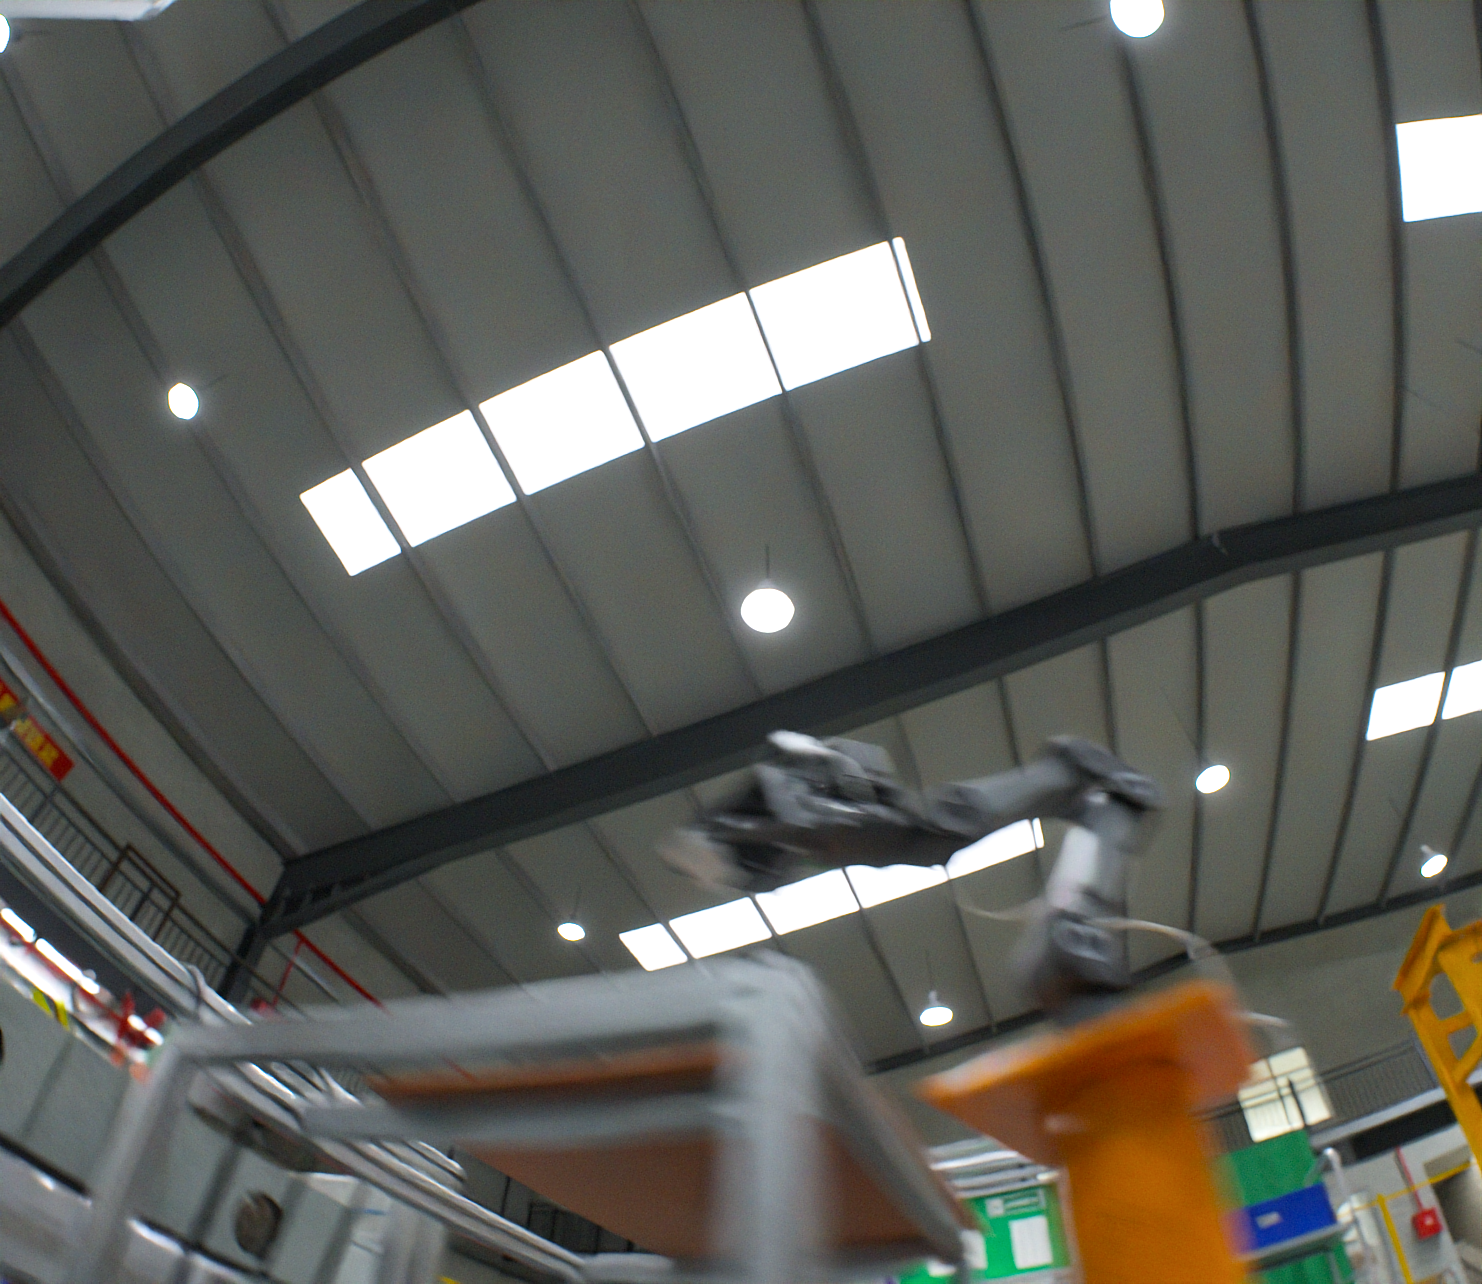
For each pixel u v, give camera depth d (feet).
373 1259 8.251
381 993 40.152
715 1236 2.566
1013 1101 1.802
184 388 21.184
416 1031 1.485
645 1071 1.676
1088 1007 1.955
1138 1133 1.558
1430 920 14.850
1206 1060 1.727
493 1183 42.567
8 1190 2.069
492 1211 33.223
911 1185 1.911
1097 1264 1.395
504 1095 1.806
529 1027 1.413
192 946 29.560
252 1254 3.143
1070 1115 1.695
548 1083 1.743
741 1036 1.262
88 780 26.915
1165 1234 1.353
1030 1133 1.948
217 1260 2.891
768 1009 1.317
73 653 27.590
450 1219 2.332
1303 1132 10.984
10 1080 2.332
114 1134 2.705
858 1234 2.542
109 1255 1.228
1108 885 2.335
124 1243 1.265
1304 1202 8.623
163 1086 1.564
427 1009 1.525
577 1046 1.418
